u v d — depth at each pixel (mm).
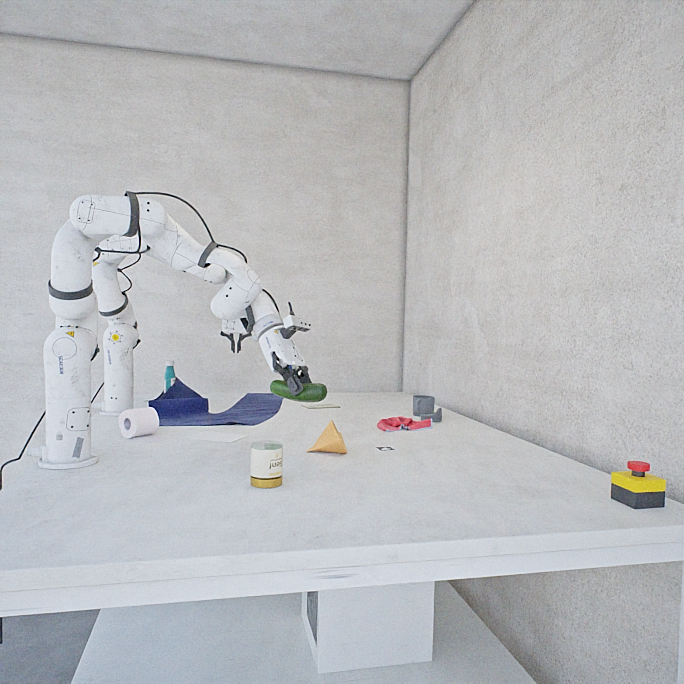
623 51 1347
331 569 866
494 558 925
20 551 819
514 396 1821
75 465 1265
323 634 1531
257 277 1351
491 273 1986
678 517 1030
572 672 1508
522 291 1781
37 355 2561
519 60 1818
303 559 846
